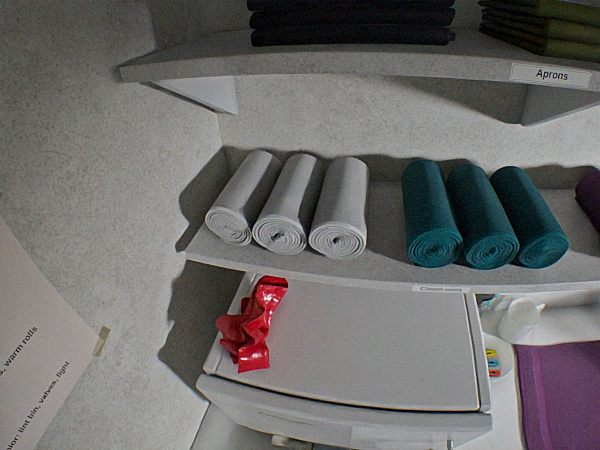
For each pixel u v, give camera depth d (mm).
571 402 431
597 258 350
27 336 212
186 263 535
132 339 375
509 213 411
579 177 496
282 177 525
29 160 238
